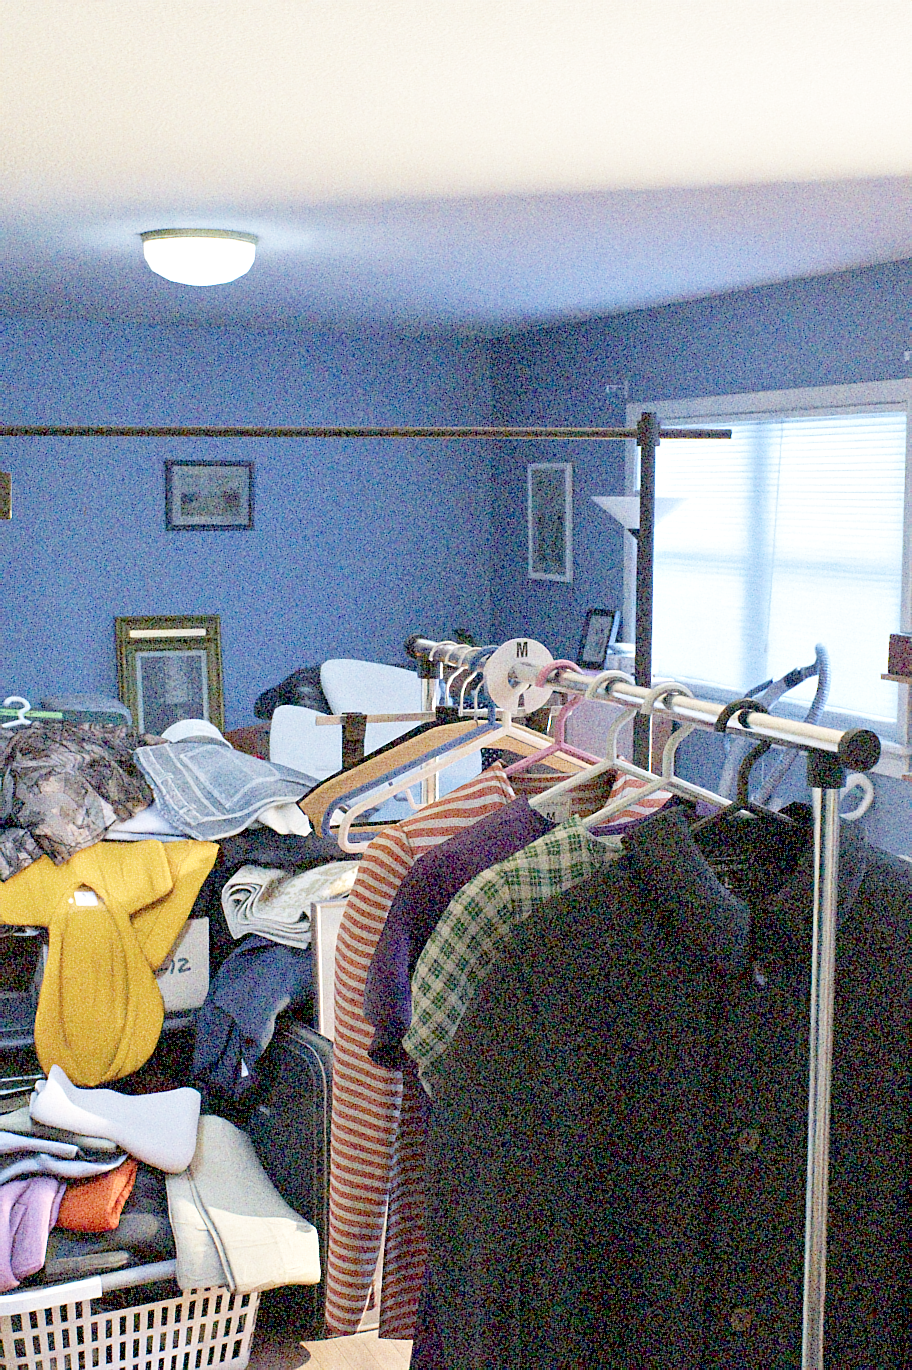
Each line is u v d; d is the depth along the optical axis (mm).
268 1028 3596
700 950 1562
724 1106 1610
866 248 4598
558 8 2328
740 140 3195
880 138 3169
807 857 1617
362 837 2090
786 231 4307
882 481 4953
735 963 1579
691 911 1557
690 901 1558
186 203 3938
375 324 6795
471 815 1911
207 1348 3502
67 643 6823
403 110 2959
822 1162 1510
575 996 1538
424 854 1782
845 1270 1691
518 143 3235
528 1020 1513
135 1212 3421
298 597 7170
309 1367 3588
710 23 2398
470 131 3129
